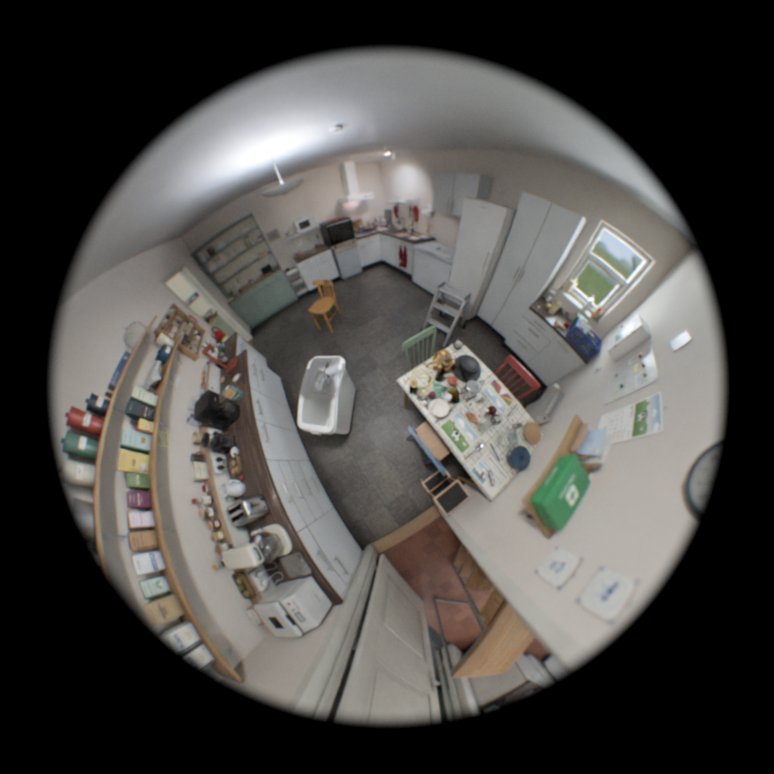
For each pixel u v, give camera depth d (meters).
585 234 0.578
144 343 0.483
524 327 1.650
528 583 0.204
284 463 1.172
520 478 0.822
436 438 1.340
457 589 0.940
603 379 0.659
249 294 2.399
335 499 1.550
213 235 1.289
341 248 2.690
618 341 0.523
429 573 1.091
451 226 1.962
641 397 0.256
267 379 1.720
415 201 2.032
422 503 1.475
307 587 0.480
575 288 1.133
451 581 1.006
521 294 1.538
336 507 1.508
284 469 1.120
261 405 1.329
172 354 0.675
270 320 3.068
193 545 0.321
